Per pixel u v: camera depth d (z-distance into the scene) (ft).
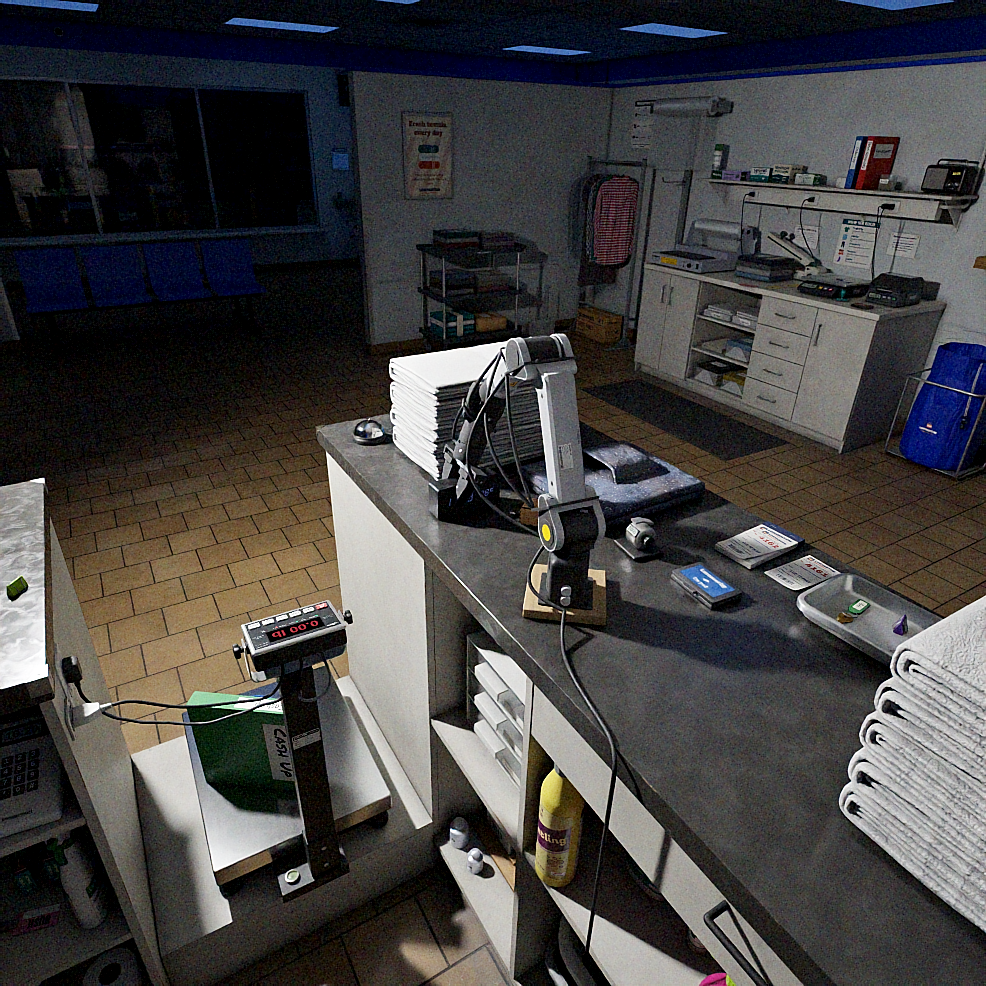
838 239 15.463
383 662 5.951
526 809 3.977
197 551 10.464
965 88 12.730
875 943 2.167
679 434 14.934
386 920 5.591
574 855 3.843
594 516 3.526
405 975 5.227
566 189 20.997
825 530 11.378
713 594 3.734
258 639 3.943
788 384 14.827
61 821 3.683
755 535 4.317
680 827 2.573
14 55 24.376
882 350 13.368
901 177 14.037
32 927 4.238
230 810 5.300
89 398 16.350
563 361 3.493
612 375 18.687
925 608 3.746
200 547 10.567
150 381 17.543
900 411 14.761
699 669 3.280
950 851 2.208
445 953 5.373
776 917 2.235
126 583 9.691
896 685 2.255
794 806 2.611
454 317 19.242
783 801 2.630
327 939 5.451
